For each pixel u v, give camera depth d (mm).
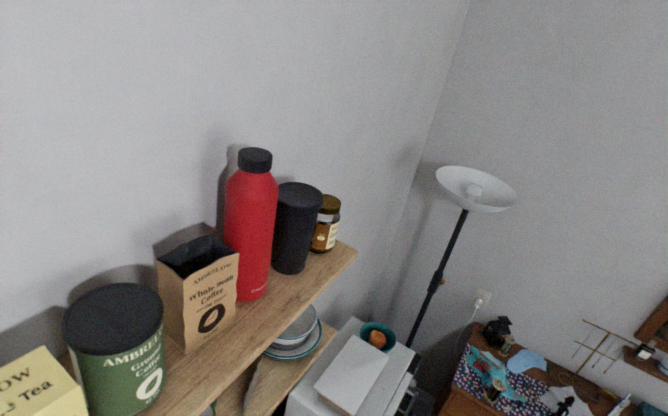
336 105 923
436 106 1744
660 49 1300
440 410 1804
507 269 1867
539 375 1820
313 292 727
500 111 1622
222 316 598
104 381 434
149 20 445
